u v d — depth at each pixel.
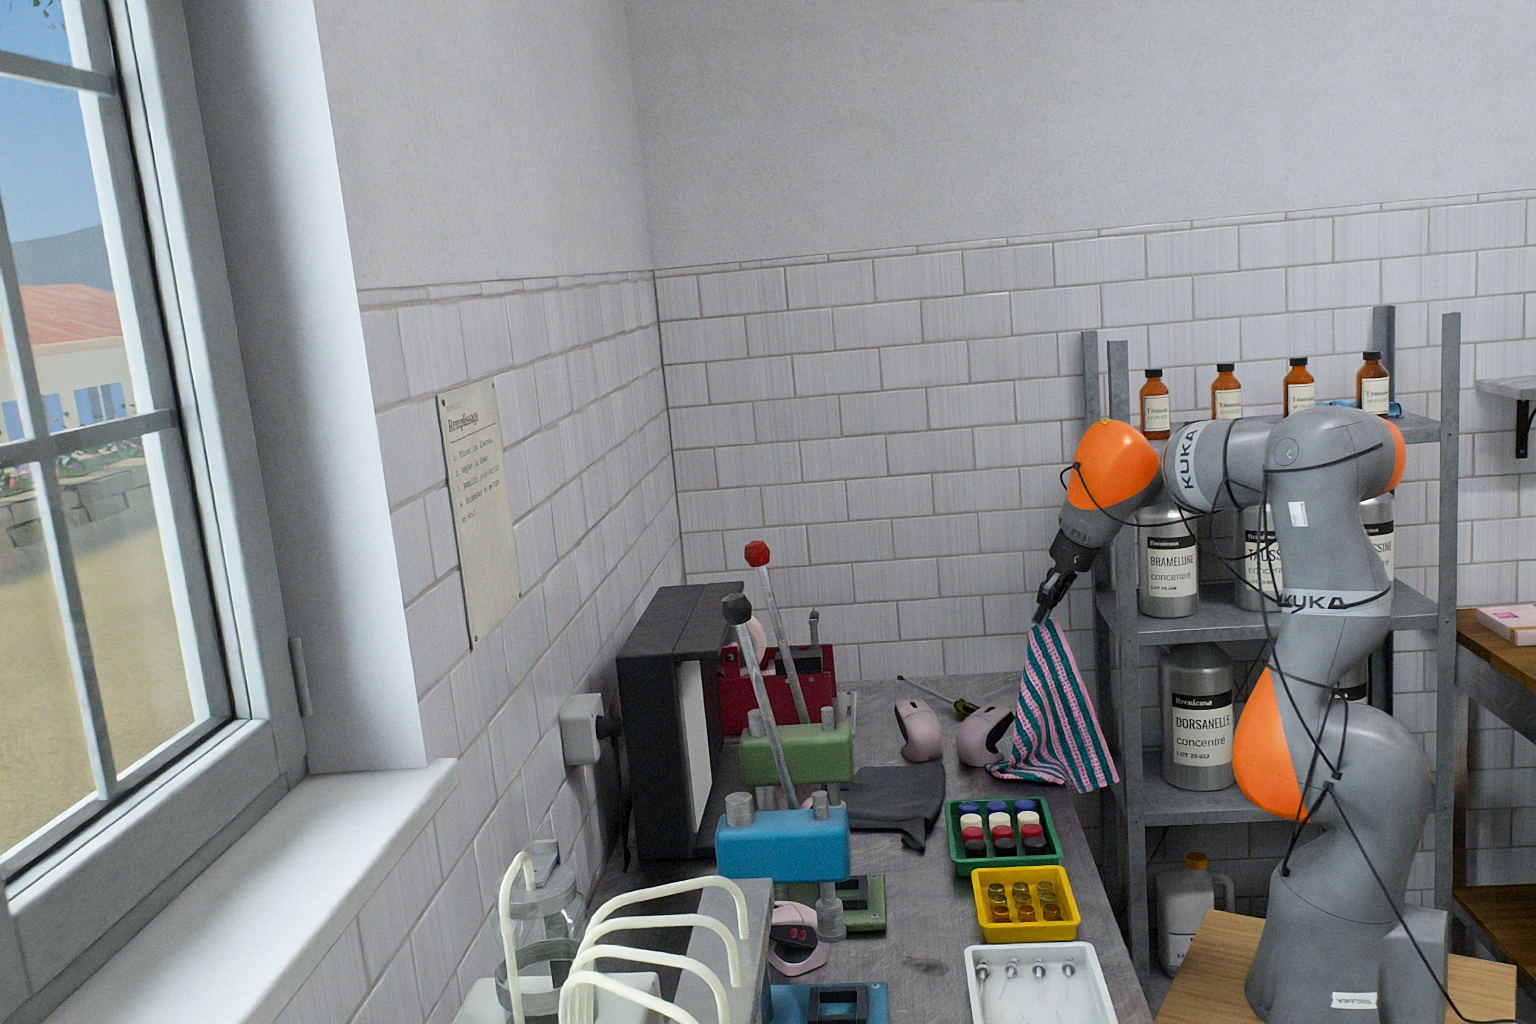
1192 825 3.025
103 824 0.972
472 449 1.502
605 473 2.230
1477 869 2.988
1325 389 2.799
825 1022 1.481
